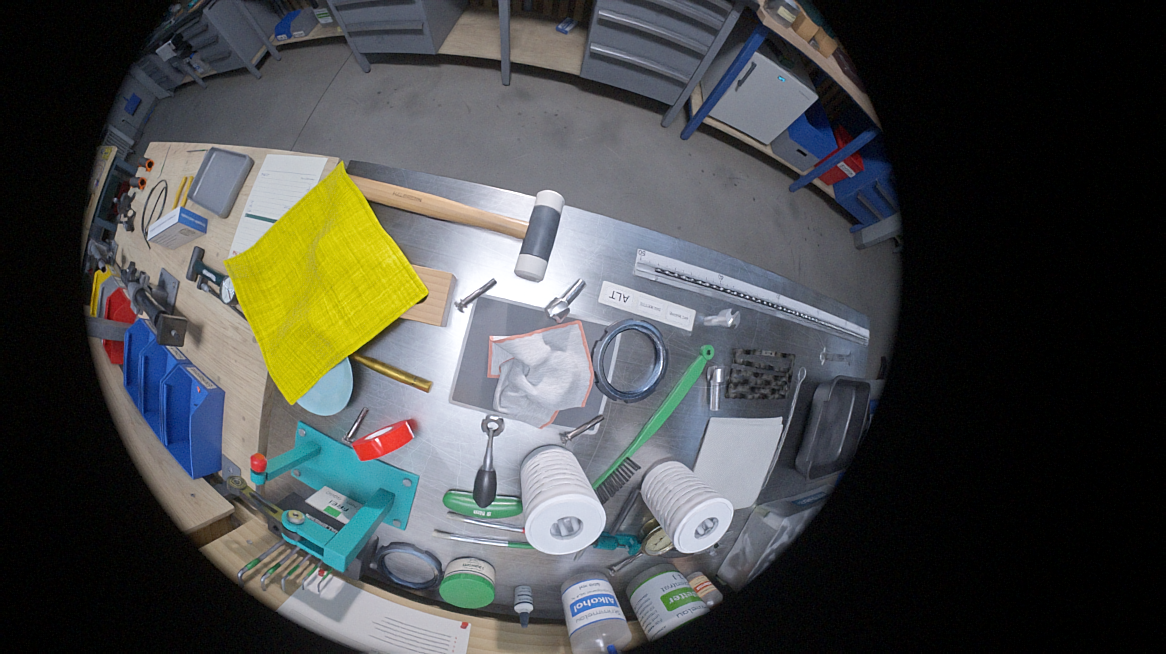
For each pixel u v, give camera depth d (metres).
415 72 1.568
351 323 0.322
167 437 0.253
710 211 1.294
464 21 1.445
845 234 1.207
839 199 1.056
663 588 0.195
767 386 0.303
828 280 1.156
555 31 1.393
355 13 1.122
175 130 1.747
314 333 0.319
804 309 0.318
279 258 0.379
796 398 0.289
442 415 0.327
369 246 0.346
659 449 0.301
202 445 0.271
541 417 0.307
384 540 0.285
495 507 0.275
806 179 1.125
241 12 1.162
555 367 0.313
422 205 0.360
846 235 1.205
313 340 0.323
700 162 1.357
